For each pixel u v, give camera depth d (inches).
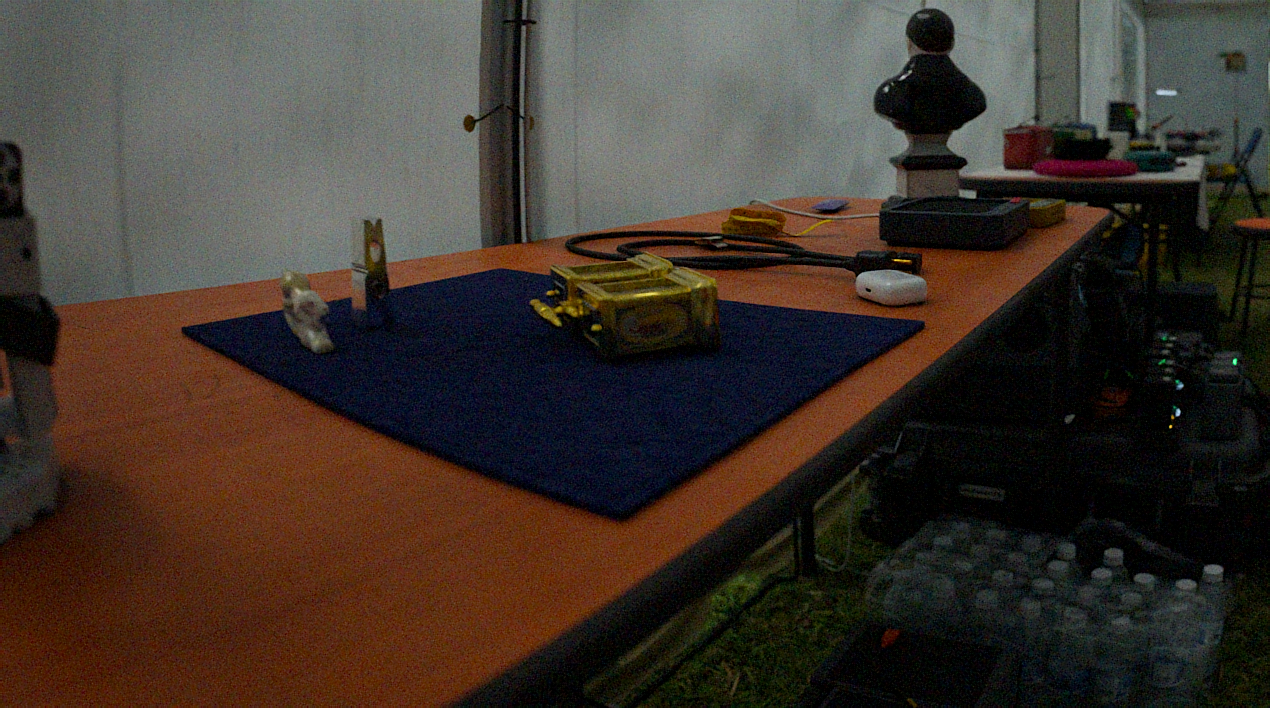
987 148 117.74
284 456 10.86
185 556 6.96
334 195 27.76
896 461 59.31
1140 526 52.42
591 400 15.88
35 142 15.40
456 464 12.12
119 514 7.17
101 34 17.89
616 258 33.11
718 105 55.00
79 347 12.69
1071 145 85.52
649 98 47.98
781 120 63.21
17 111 14.73
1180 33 365.14
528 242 36.54
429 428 13.13
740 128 57.72
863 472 63.69
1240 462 52.70
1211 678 42.07
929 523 59.88
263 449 10.89
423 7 32.27
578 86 42.24
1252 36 353.84
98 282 17.43
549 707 7.12
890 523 61.62
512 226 37.42
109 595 5.38
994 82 121.50
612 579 9.32
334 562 8.16
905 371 19.61
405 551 8.96
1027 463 57.66
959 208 42.41
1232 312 134.66
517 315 22.30
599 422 14.68
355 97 28.88
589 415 15.00
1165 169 89.29
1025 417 52.29
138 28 19.33
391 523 9.63
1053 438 51.45
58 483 7.08
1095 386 63.06
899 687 32.20
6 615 3.77
